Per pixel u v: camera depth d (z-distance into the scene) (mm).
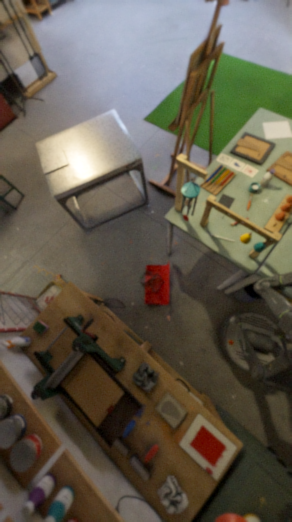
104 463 1053
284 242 1260
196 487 1019
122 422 1013
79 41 3939
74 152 1857
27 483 693
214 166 1567
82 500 659
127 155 1762
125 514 880
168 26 3718
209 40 1224
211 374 1825
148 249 2302
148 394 1184
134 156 1748
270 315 1919
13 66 3239
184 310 2035
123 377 1230
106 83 3379
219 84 3019
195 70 1292
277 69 2981
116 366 1140
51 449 719
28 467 659
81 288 2254
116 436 997
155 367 1225
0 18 2761
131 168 1801
